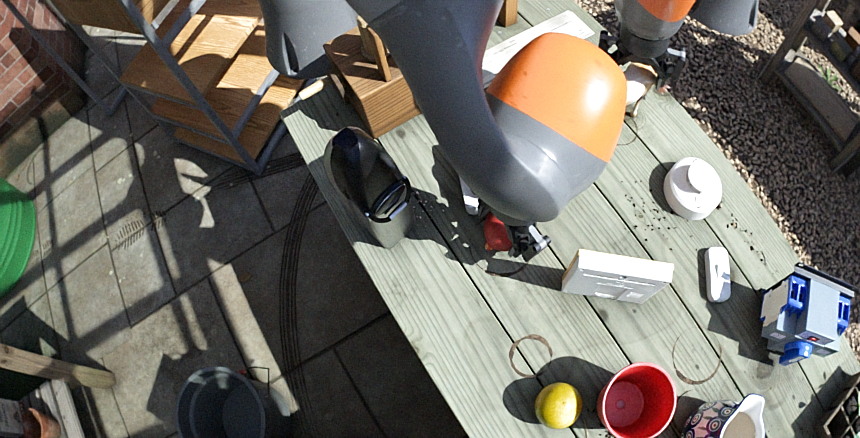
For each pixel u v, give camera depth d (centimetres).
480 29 34.1
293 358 147.7
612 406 63.4
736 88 170.0
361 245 78.3
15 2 150.6
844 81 164.7
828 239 139.6
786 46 144.4
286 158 176.2
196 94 127.1
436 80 36.0
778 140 158.2
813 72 152.8
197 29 144.3
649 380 60.3
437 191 80.4
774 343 60.6
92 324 158.9
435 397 139.1
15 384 151.1
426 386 140.7
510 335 70.5
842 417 52.3
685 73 174.4
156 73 139.0
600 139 38.7
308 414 140.5
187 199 174.9
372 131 83.0
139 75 140.1
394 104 79.9
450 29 33.5
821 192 146.8
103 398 147.1
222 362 149.2
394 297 74.5
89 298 163.4
